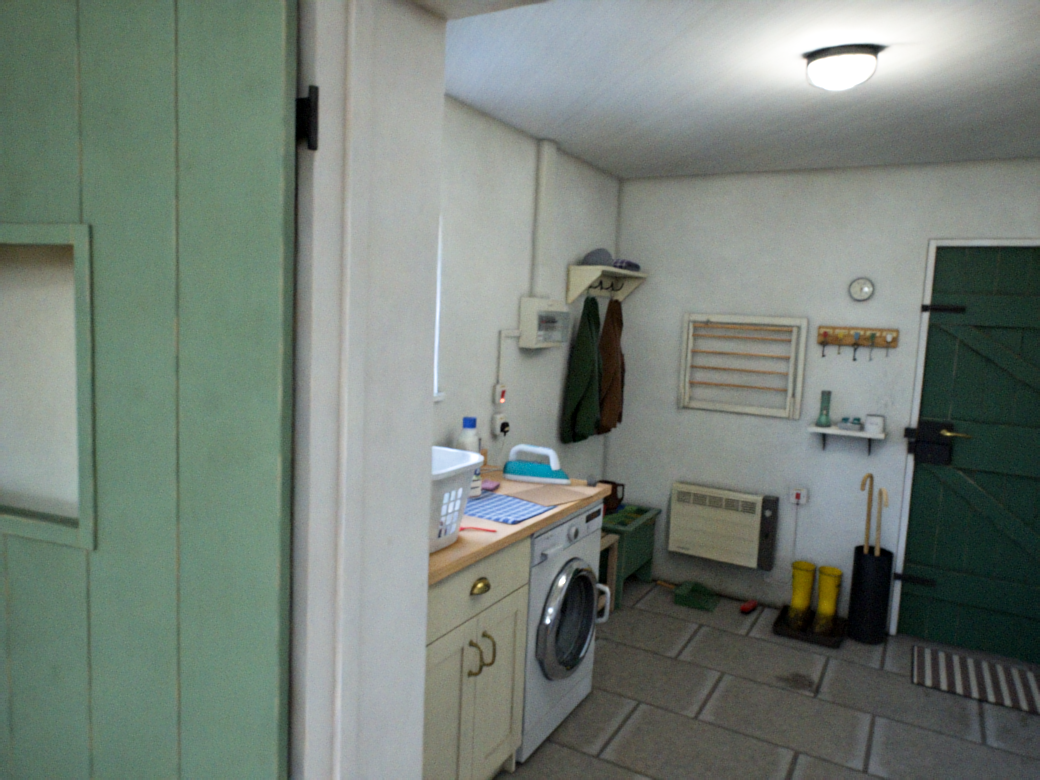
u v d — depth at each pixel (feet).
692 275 13.825
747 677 10.854
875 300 12.329
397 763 3.647
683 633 12.265
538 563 8.368
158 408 2.942
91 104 2.925
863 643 12.188
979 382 11.739
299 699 3.068
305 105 2.759
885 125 9.708
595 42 7.201
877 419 12.091
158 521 2.993
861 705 10.196
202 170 2.771
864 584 12.111
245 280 2.748
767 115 9.487
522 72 8.210
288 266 2.721
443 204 9.434
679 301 13.983
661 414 14.317
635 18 6.575
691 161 12.486
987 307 11.555
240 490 2.839
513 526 7.794
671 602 13.570
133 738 3.145
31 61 3.013
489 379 10.811
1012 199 11.297
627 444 14.711
